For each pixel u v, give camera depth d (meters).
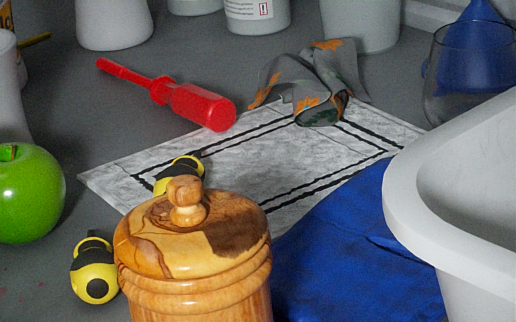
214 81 1.119
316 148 0.957
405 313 0.722
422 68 1.083
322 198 0.879
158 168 0.950
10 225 0.830
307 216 0.833
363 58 1.138
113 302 0.781
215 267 0.598
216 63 1.162
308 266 0.783
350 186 0.862
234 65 1.152
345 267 0.778
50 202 0.839
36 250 0.854
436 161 0.617
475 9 1.041
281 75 0.997
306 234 0.815
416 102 1.032
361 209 0.841
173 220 0.625
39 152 0.849
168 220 0.633
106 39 1.212
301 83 0.967
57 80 1.161
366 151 0.944
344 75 1.033
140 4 1.220
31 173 0.829
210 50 1.196
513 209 0.673
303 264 0.785
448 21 1.171
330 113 1.013
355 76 1.049
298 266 0.783
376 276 0.765
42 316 0.772
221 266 0.600
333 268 0.779
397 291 0.746
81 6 1.211
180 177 0.624
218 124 0.987
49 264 0.834
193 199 0.616
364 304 0.736
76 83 1.149
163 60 1.183
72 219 0.893
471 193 0.644
